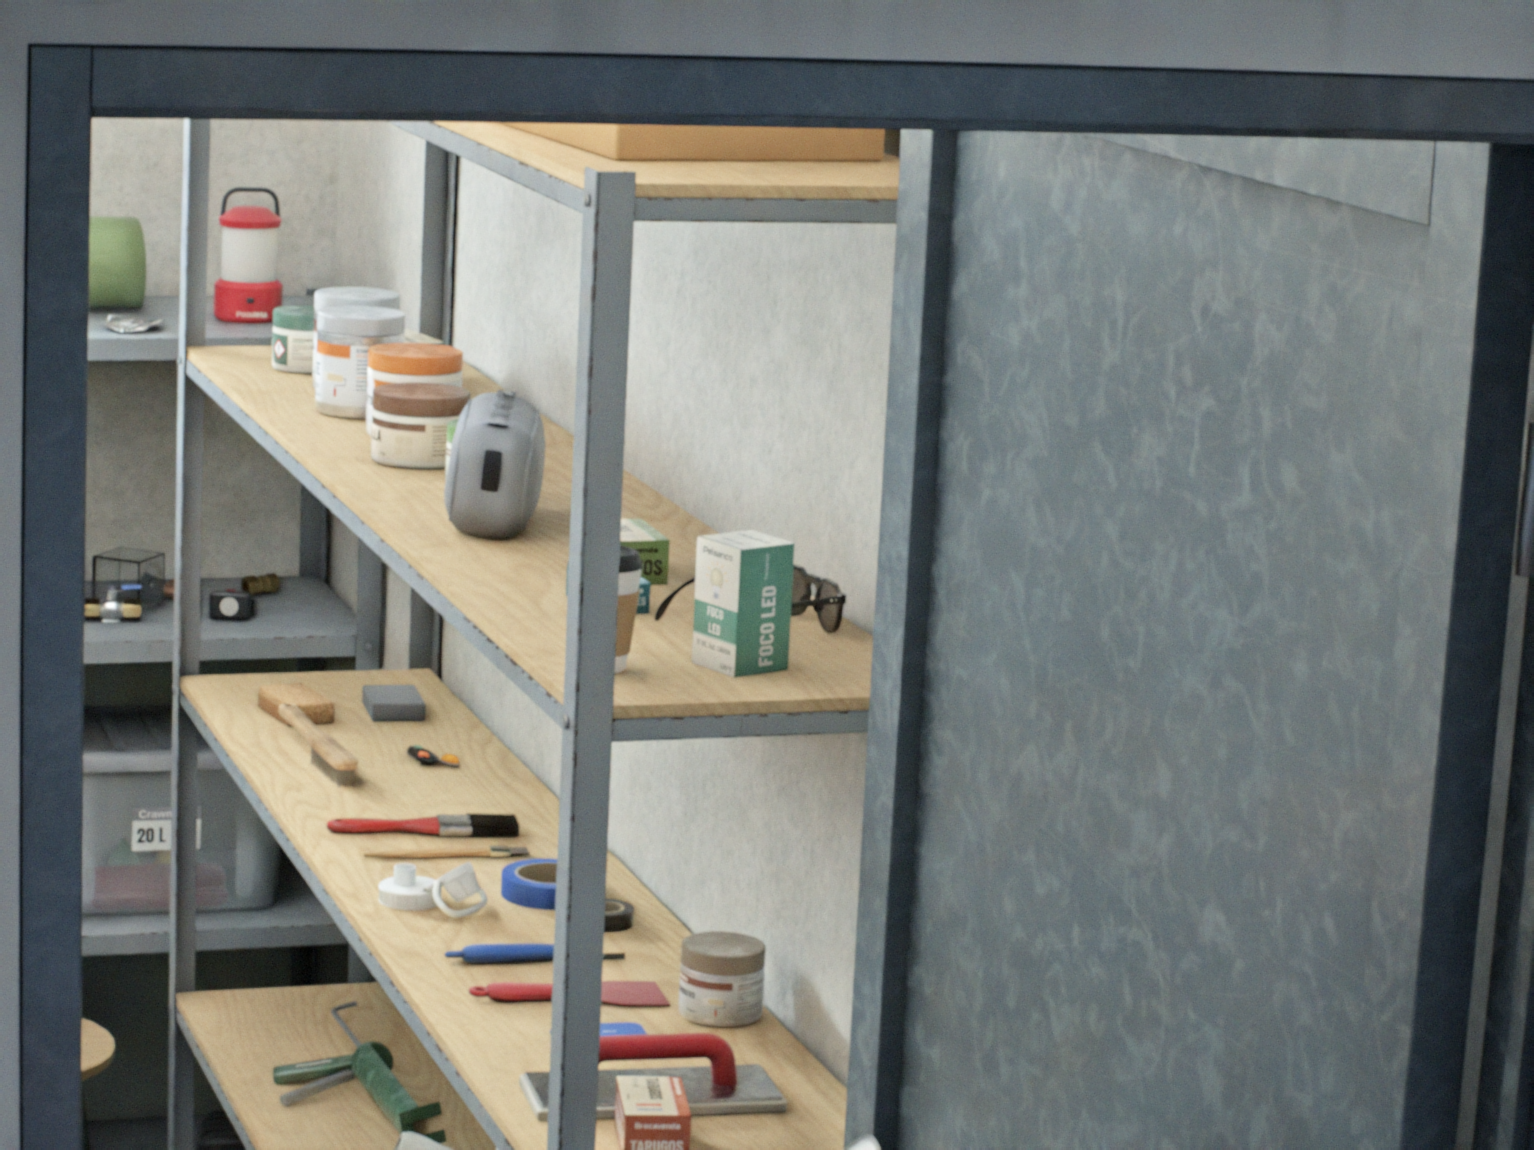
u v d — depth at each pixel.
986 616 2.820
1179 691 2.528
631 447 4.282
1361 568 2.296
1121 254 2.591
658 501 4.099
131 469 5.685
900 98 1.847
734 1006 3.766
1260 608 2.419
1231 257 2.441
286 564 5.795
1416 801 2.202
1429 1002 2.213
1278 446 2.390
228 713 4.870
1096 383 2.634
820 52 1.832
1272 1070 2.418
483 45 1.777
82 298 1.737
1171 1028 2.552
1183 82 1.895
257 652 5.393
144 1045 5.884
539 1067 3.632
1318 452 2.342
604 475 3.170
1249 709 2.436
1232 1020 2.468
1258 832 2.429
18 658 1.766
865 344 3.561
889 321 3.500
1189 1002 2.526
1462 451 2.144
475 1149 4.628
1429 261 2.171
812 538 3.712
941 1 1.847
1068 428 2.678
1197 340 2.490
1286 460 2.381
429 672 5.138
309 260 5.706
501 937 4.021
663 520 4.000
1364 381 2.286
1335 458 2.322
